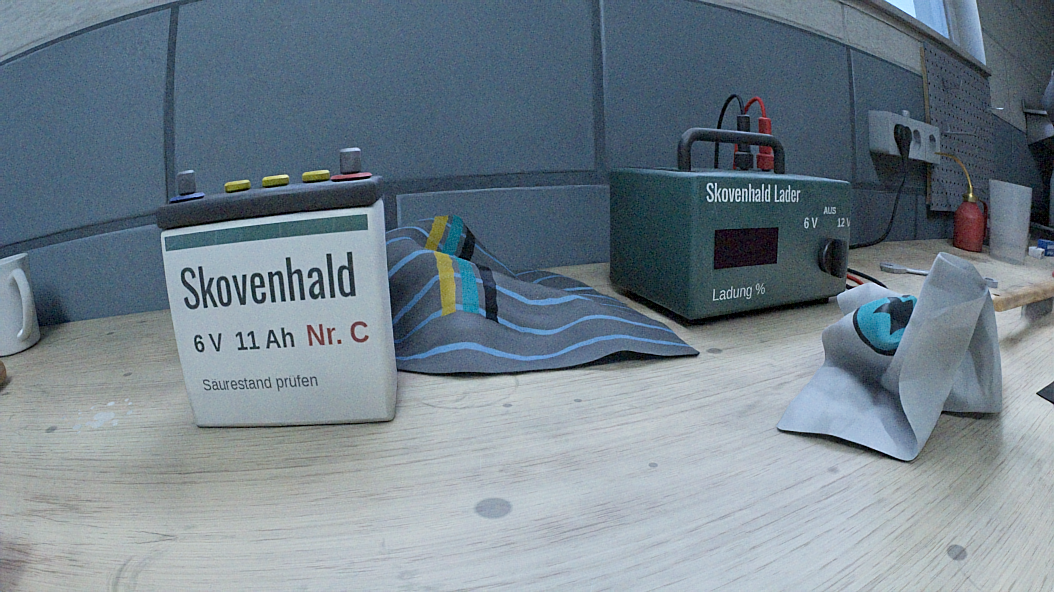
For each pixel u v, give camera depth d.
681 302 0.417
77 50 0.414
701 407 0.289
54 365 0.350
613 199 0.506
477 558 0.182
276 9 0.491
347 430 0.277
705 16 0.639
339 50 0.526
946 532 0.149
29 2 0.360
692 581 0.162
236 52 0.490
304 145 0.542
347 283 0.263
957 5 0.921
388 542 0.190
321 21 0.511
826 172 0.764
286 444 0.260
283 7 0.493
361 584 0.166
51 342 0.411
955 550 0.137
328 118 0.542
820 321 0.421
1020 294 0.341
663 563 0.173
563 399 0.310
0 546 0.131
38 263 0.458
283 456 0.248
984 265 0.650
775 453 0.235
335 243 0.257
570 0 0.584
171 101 0.480
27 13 0.364
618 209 0.499
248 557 0.172
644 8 0.612
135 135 0.473
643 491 0.218
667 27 0.627
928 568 0.134
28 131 0.413
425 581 0.169
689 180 0.386
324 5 0.507
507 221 0.631
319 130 0.543
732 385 0.314
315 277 0.260
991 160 0.935
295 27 0.504
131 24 0.434
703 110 0.670
